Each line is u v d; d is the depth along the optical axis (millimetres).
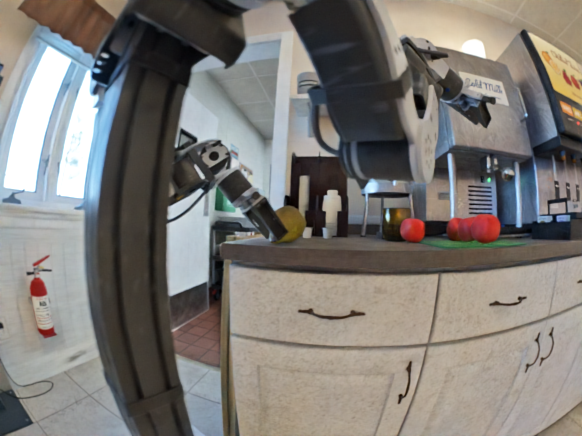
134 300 136
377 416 358
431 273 371
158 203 160
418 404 339
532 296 310
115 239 135
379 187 764
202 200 2128
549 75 362
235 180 428
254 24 1244
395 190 743
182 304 1752
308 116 1011
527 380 273
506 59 563
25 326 488
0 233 441
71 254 904
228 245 405
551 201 403
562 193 492
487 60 542
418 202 889
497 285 336
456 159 672
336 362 383
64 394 473
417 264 347
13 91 410
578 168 467
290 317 406
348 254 369
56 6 382
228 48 163
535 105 472
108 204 125
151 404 124
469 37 984
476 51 850
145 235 150
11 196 539
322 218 765
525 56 440
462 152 597
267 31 1220
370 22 118
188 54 171
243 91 2754
